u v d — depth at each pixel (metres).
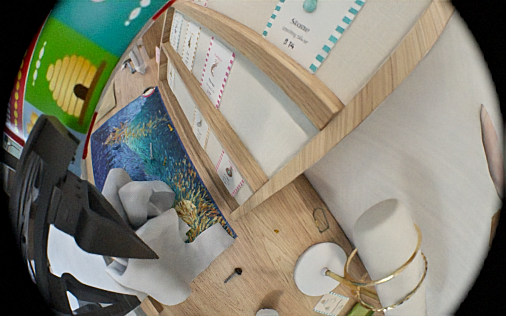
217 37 0.143
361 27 0.052
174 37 0.228
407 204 0.114
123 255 0.058
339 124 0.077
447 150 0.056
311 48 0.080
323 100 0.073
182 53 0.220
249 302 0.206
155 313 0.154
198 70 0.201
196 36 0.171
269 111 0.133
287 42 0.090
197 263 0.218
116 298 0.058
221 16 0.117
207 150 0.275
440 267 0.060
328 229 0.263
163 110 0.321
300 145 0.122
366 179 0.164
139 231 0.151
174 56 0.234
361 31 0.053
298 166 0.110
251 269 0.231
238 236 0.250
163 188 0.230
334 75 0.080
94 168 0.256
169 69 0.303
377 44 0.051
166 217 0.195
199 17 0.122
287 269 0.234
